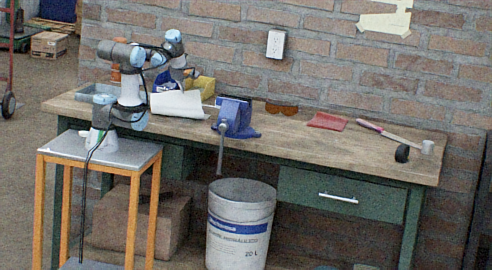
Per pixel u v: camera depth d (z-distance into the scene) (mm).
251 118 3596
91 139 3268
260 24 3814
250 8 3802
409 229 3255
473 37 3583
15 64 7622
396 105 3739
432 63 3652
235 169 4018
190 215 4143
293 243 4036
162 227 3718
